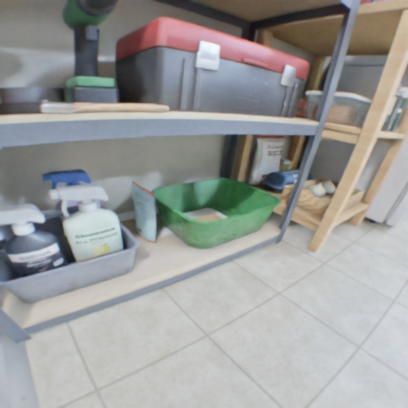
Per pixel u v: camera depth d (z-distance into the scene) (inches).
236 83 16.47
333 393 13.01
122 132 11.62
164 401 12.26
